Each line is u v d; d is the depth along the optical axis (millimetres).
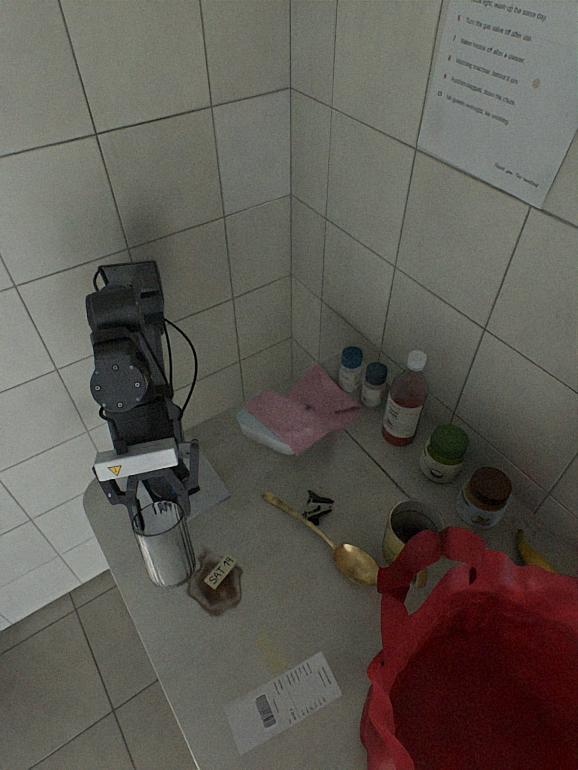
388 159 784
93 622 1441
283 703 664
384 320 971
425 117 683
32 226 807
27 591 1383
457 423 917
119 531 831
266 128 934
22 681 1343
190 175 905
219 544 813
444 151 676
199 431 968
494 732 642
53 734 1264
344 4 730
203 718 655
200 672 690
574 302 625
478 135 628
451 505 856
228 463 918
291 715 655
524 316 696
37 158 752
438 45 633
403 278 872
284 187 1038
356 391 1033
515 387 764
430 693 670
